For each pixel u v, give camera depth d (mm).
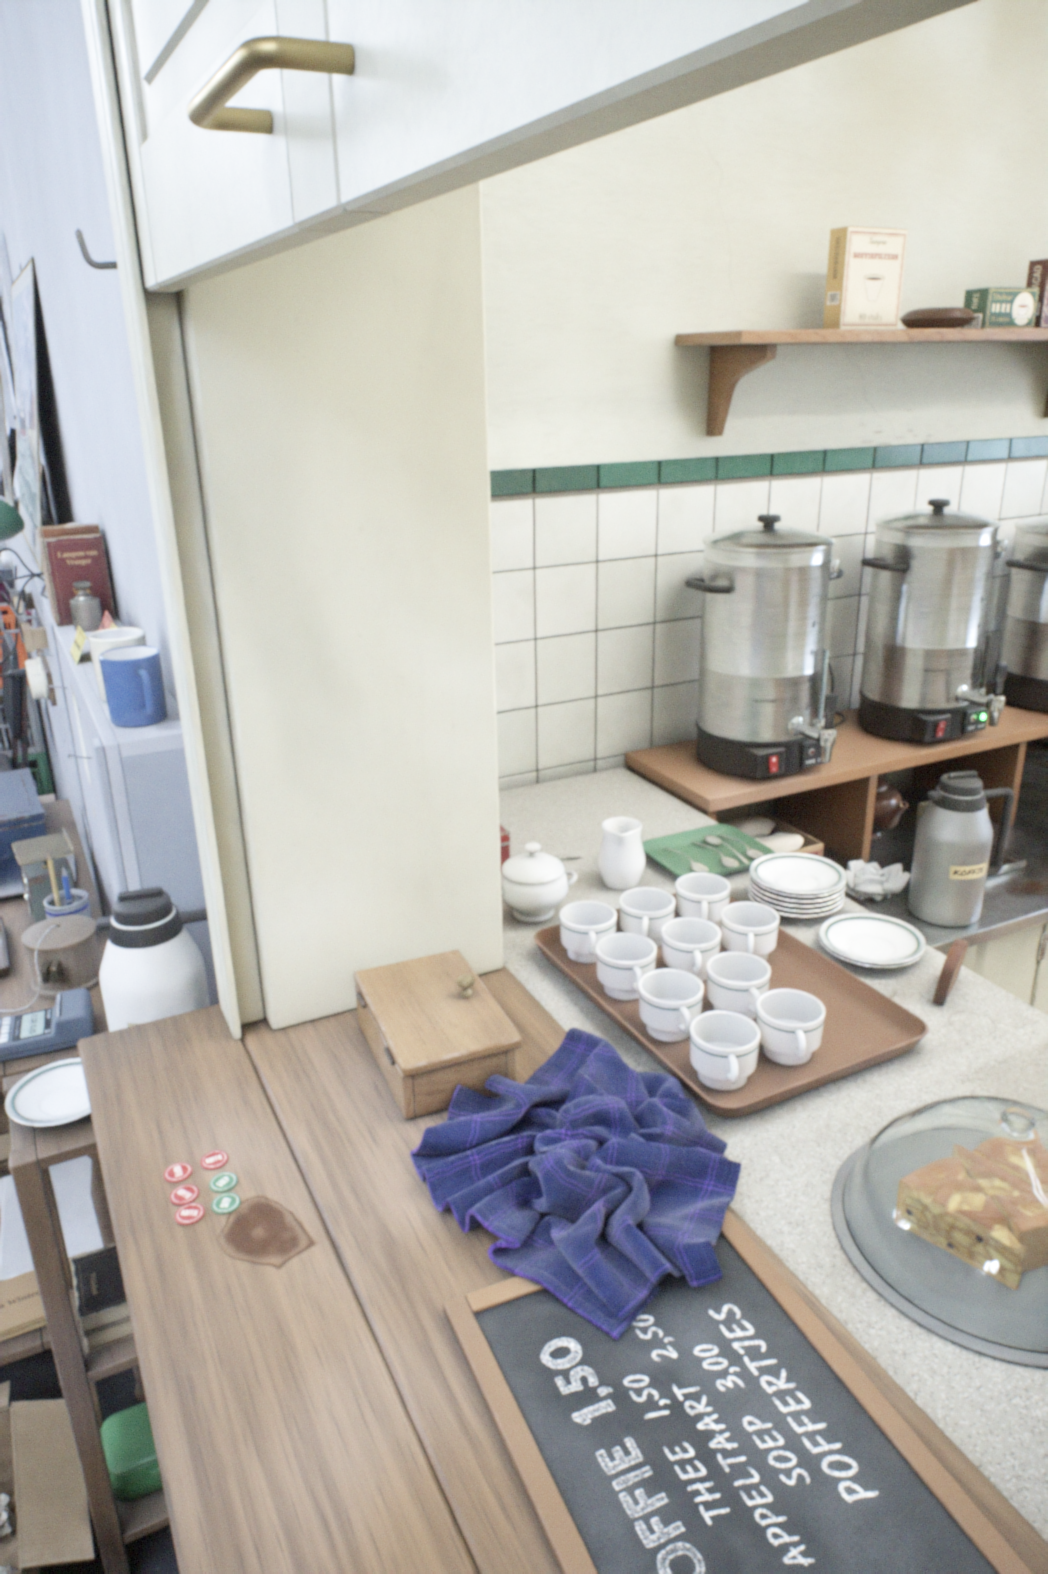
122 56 918
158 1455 813
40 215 2127
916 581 2114
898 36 1987
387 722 1258
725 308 2007
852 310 1978
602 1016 1378
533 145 368
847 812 2231
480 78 370
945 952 1944
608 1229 965
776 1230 1034
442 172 416
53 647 2277
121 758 1432
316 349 1091
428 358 1144
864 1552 727
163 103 846
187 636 1130
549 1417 824
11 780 2348
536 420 1912
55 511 3265
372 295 1099
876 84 1999
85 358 1873
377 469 1158
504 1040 1169
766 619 1936
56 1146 1345
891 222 2108
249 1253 992
